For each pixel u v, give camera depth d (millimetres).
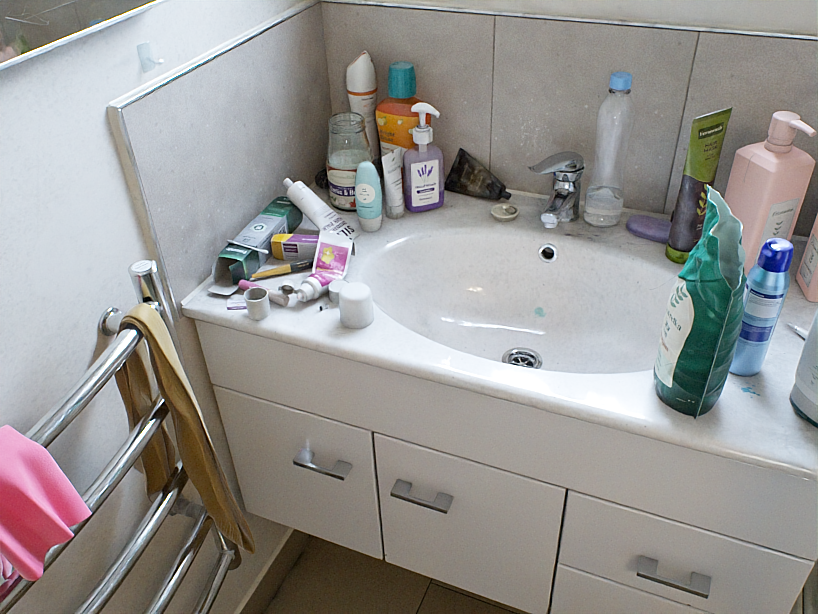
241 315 1027
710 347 775
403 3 1173
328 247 1094
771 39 993
